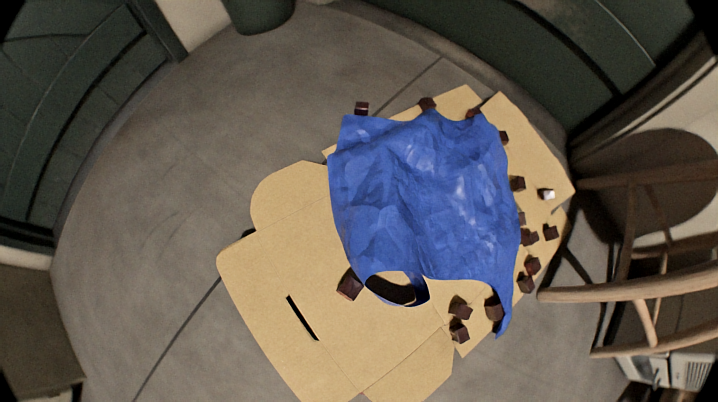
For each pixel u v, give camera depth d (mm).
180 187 358
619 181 243
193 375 266
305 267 281
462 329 264
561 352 276
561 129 414
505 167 345
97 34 192
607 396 208
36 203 213
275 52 451
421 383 239
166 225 338
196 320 296
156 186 358
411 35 475
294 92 413
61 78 161
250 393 267
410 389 234
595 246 334
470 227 309
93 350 238
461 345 278
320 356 239
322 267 286
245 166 369
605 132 272
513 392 262
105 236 325
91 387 193
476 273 284
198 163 371
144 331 279
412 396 228
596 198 366
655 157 165
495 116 383
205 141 384
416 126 325
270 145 380
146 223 337
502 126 380
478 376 278
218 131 389
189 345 282
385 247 239
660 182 141
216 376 271
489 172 321
